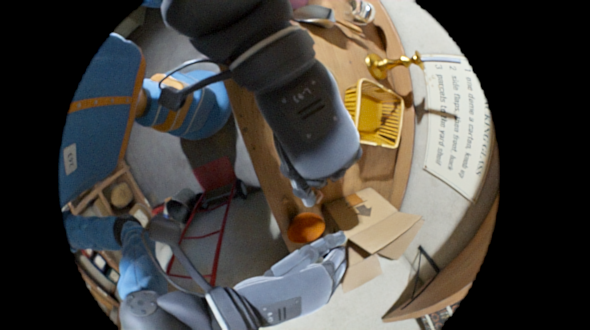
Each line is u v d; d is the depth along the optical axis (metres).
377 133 0.322
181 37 0.541
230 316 0.058
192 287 0.534
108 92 0.075
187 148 1.046
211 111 0.806
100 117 0.081
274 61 0.054
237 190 1.099
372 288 0.355
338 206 0.381
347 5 0.129
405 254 0.386
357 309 0.303
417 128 0.259
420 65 0.102
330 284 0.105
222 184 1.248
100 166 0.133
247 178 1.271
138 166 0.984
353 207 0.359
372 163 0.376
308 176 0.119
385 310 0.236
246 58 0.054
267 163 0.326
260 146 0.305
